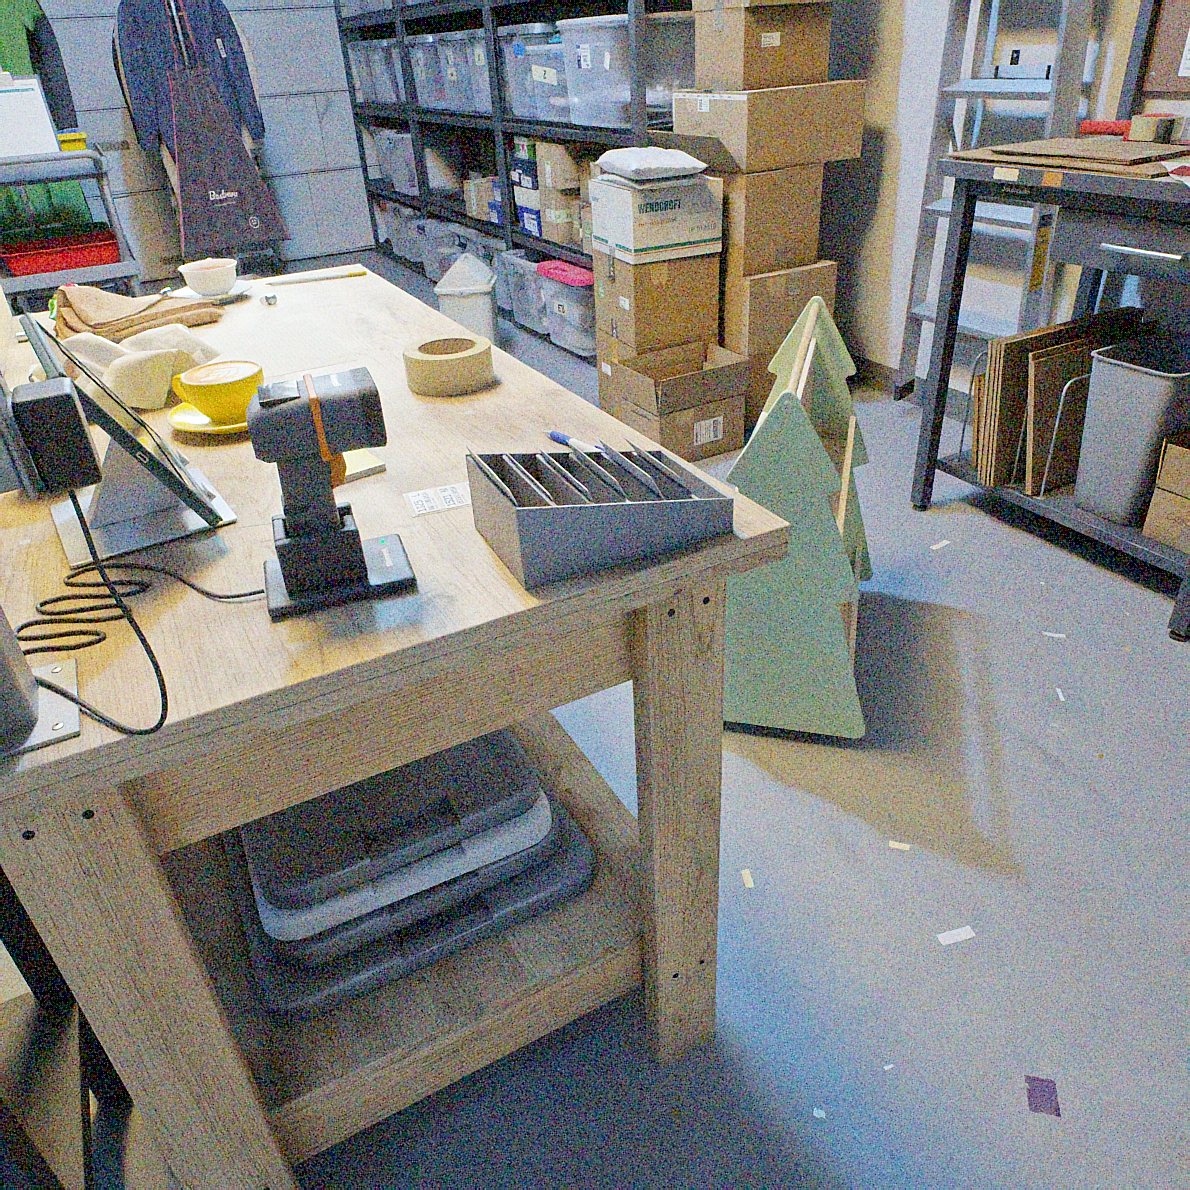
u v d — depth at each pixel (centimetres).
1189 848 148.1
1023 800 159.1
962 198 212.2
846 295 340.7
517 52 367.8
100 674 67.3
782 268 297.1
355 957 107.0
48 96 413.5
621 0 414.5
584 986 111.4
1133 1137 110.7
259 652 68.7
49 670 67.4
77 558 82.4
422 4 436.4
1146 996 126.4
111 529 87.2
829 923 139.5
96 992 73.4
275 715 65.6
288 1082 97.6
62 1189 85.0
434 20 576.9
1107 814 155.2
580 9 447.1
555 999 109.7
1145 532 209.3
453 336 123.3
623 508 74.7
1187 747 168.1
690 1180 109.3
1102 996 126.7
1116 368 202.0
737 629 165.5
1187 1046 120.0
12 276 335.8
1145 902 139.6
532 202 387.7
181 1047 80.2
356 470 95.8
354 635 70.0
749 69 271.2
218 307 158.5
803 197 288.9
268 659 67.8
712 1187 108.5
